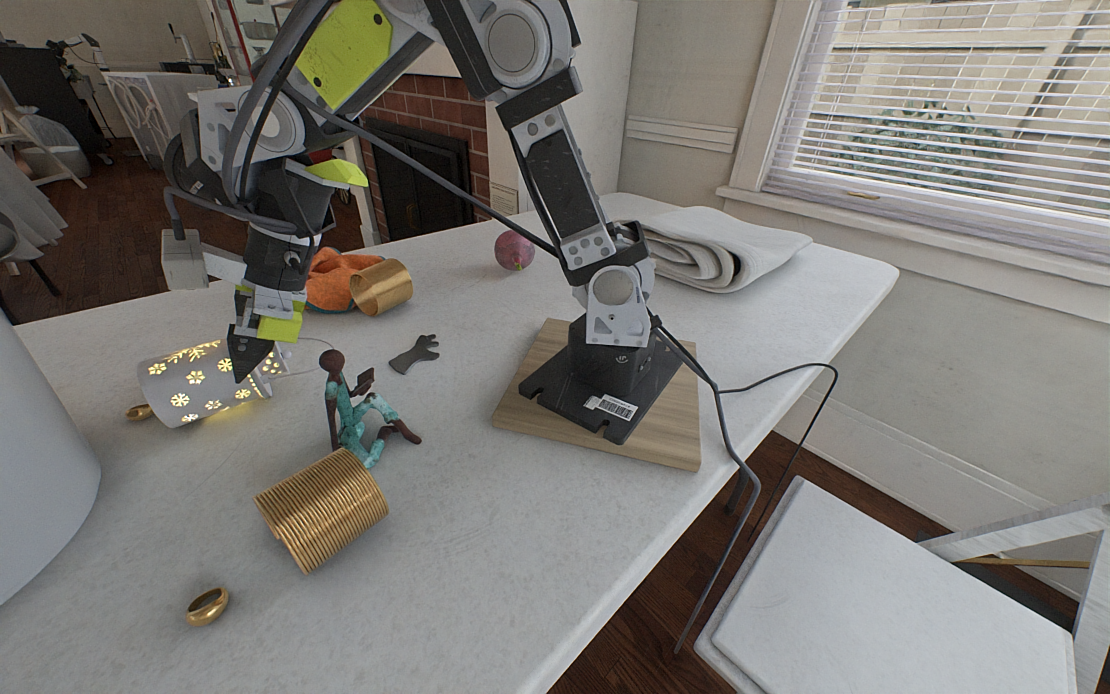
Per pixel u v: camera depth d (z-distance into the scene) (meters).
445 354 0.517
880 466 1.227
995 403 0.991
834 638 0.525
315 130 0.315
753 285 0.726
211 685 0.237
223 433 0.395
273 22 3.768
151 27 5.619
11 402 0.262
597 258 0.353
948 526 1.147
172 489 0.342
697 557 1.054
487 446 0.394
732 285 0.664
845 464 1.304
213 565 0.292
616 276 0.358
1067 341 0.868
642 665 0.857
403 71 0.340
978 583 0.591
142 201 3.382
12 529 0.262
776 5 1.010
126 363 0.478
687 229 0.792
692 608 0.953
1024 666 0.508
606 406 0.411
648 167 1.454
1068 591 1.004
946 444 1.095
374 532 0.317
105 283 2.169
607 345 0.403
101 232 2.773
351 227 3.048
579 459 0.385
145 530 0.312
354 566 0.296
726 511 1.155
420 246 0.820
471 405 0.441
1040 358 0.907
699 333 0.583
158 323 0.551
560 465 0.378
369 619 0.268
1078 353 0.863
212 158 0.325
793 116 1.126
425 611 0.273
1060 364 0.888
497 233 0.902
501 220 0.385
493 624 0.268
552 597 0.283
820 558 0.613
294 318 0.355
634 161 1.487
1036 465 0.976
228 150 0.255
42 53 3.755
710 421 0.434
